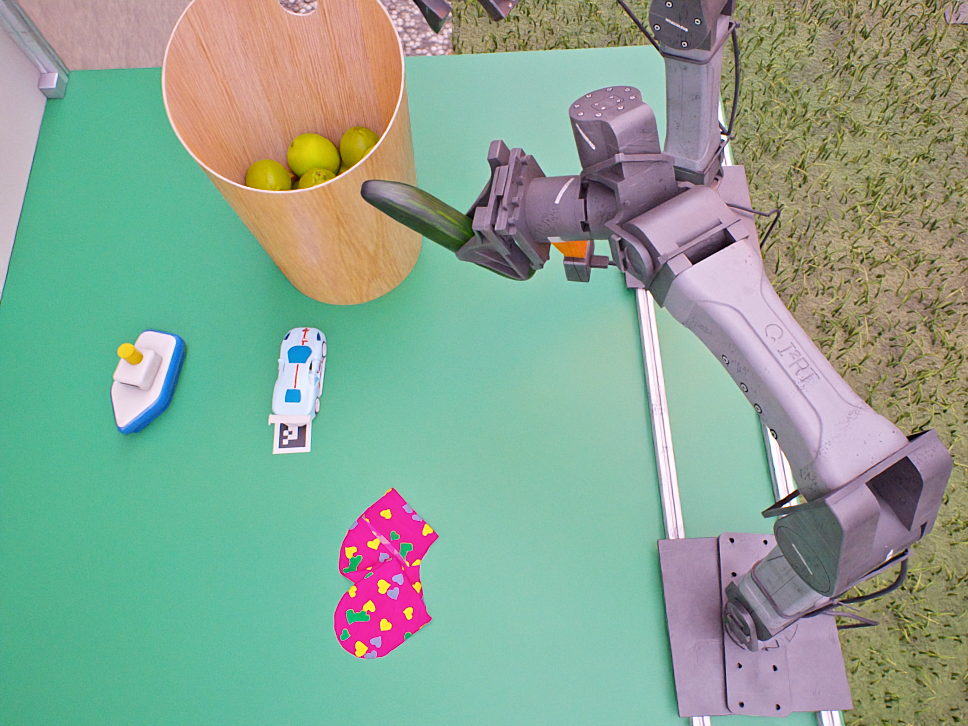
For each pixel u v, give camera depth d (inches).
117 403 38.94
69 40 58.33
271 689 35.26
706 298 21.06
